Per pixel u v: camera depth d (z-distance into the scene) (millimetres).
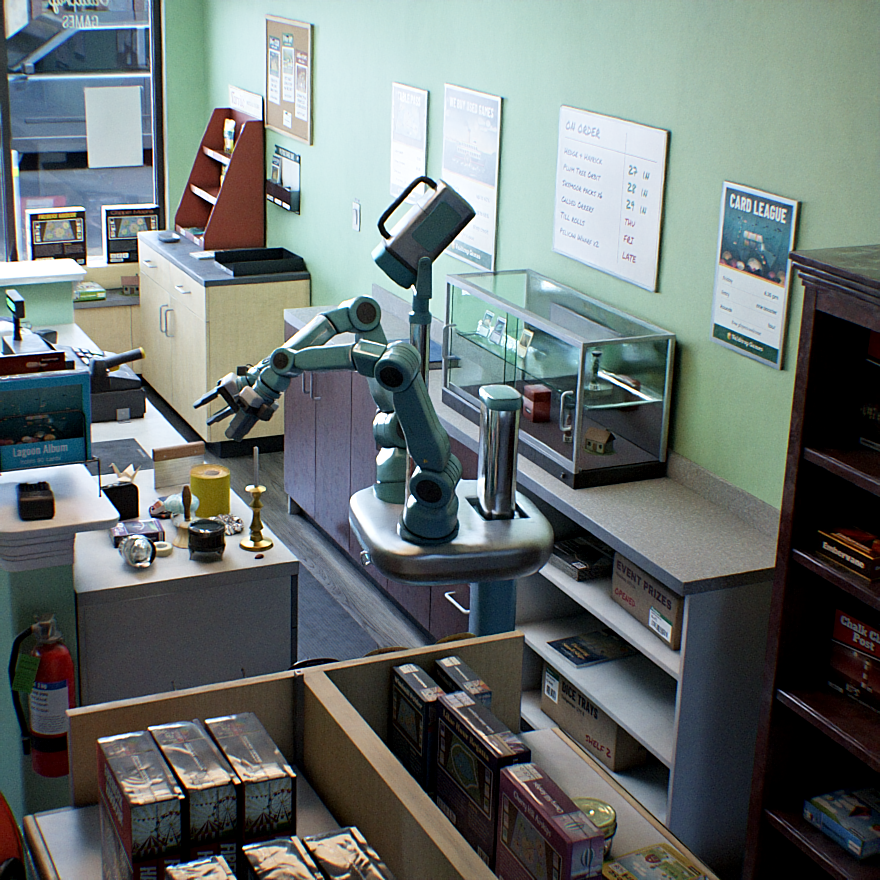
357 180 6728
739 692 4182
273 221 7759
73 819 2355
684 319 4592
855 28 3797
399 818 2167
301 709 2490
